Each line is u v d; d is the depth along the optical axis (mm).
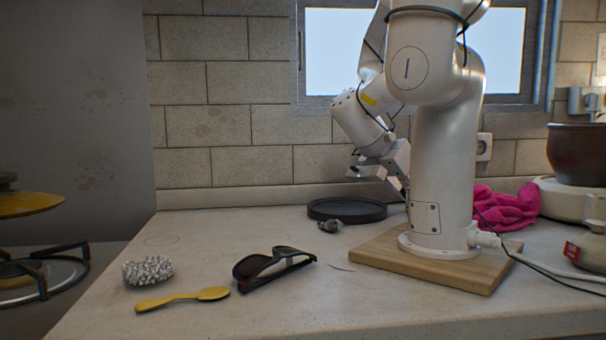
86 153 930
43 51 882
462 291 517
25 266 614
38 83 891
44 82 893
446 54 484
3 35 866
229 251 678
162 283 554
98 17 884
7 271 635
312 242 718
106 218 961
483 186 936
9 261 681
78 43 888
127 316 465
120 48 901
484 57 1083
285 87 964
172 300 485
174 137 950
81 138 923
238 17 923
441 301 491
